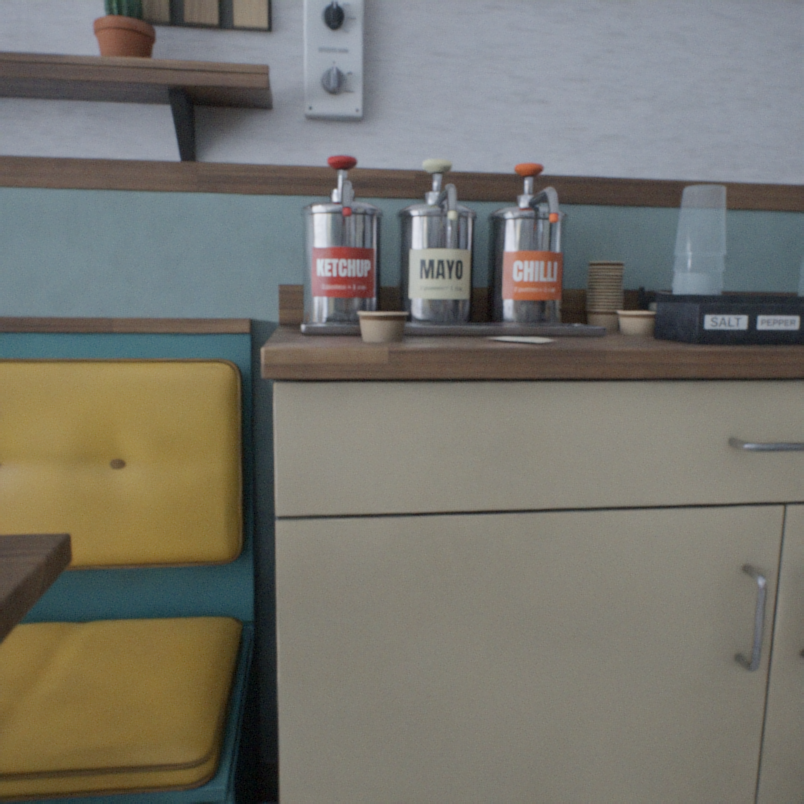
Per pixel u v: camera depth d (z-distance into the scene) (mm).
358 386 792
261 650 1328
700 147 1297
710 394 850
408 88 1213
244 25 1143
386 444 806
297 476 798
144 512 1123
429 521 827
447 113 1228
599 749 903
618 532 861
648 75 1265
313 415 790
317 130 1204
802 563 902
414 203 1244
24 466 1111
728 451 865
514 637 863
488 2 1210
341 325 954
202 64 1048
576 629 873
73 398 1102
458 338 936
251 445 1213
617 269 1187
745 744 932
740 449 845
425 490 820
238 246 1215
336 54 1155
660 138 1285
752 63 1287
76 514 1110
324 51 1151
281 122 1194
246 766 1050
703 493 869
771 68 1293
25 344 1156
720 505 885
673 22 1257
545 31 1230
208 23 1136
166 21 1128
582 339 950
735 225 1328
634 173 1288
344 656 838
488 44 1220
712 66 1278
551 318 1130
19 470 1111
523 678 873
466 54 1218
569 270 1299
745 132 1304
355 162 1094
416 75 1212
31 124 1143
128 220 1185
